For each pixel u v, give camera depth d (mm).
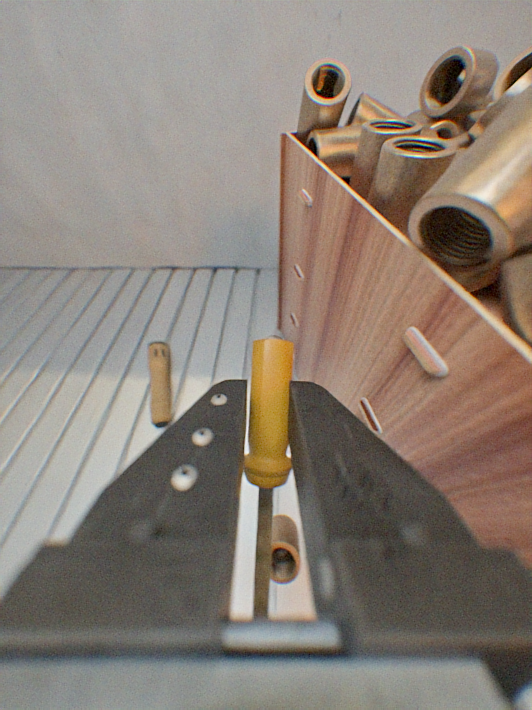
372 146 144
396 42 296
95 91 345
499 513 85
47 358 421
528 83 127
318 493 60
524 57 170
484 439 85
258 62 311
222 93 336
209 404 93
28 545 264
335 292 181
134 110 355
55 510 282
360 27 290
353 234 142
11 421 351
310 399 99
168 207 461
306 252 226
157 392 340
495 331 75
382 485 64
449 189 73
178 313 486
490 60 175
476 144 77
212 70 321
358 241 139
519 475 76
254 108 344
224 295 501
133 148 393
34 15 295
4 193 456
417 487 64
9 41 311
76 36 307
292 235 259
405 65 309
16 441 333
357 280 147
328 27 290
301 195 200
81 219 493
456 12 275
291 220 253
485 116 140
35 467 312
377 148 143
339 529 53
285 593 234
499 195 67
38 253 560
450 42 291
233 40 299
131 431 339
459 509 102
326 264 187
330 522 54
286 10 281
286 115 351
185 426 82
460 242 95
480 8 272
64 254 554
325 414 90
